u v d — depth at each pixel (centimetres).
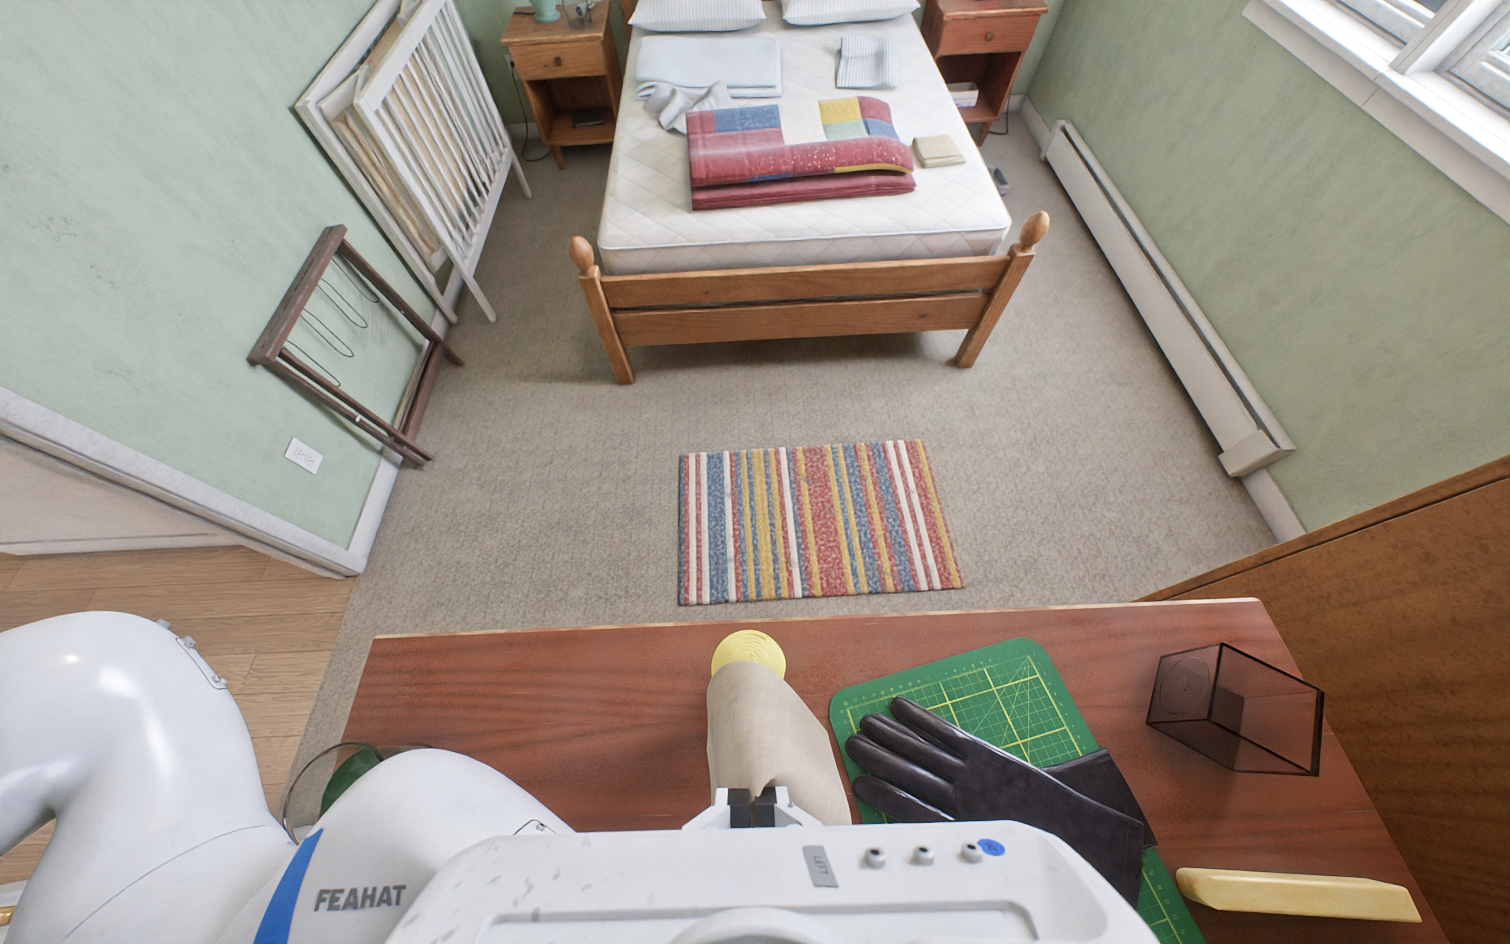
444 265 227.9
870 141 154.3
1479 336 118.0
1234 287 175.6
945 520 171.3
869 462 183.6
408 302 201.8
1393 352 133.7
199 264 123.9
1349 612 62.0
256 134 140.4
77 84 102.3
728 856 15.2
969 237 158.7
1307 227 152.3
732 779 23.5
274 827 24.2
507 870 14.9
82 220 102.0
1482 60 120.8
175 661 25.0
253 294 137.3
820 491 178.4
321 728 146.5
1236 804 44.2
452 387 209.0
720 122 167.5
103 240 105.3
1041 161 273.8
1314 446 153.2
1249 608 52.4
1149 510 171.0
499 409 202.4
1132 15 214.0
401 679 51.9
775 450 187.6
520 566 169.0
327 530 157.9
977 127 292.9
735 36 223.6
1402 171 130.2
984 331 186.1
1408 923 40.0
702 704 49.7
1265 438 161.2
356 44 173.8
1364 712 60.9
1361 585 60.6
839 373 205.4
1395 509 57.2
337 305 163.1
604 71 241.9
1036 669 50.0
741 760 23.1
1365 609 60.3
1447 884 54.2
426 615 161.9
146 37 114.8
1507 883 49.8
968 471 180.9
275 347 135.9
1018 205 255.6
